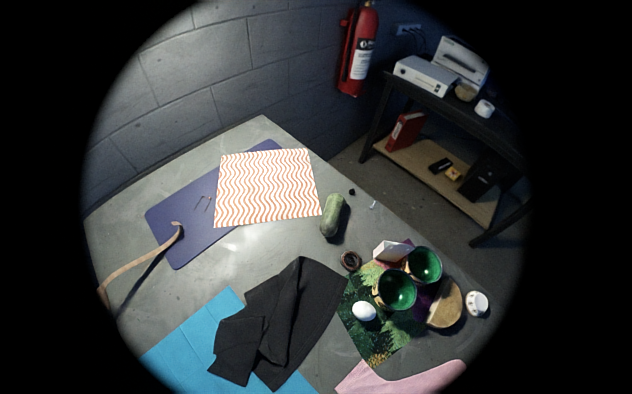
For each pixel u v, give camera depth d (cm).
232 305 45.9
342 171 184.8
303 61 94.5
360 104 165.1
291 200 62.7
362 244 56.2
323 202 63.1
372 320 45.7
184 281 48.0
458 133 232.9
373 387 37.9
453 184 158.4
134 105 56.1
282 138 78.3
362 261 53.5
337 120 155.5
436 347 42.4
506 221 116.4
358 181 179.4
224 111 83.0
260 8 63.1
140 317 42.2
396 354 41.8
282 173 68.0
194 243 53.1
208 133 84.2
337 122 157.5
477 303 45.9
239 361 38.6
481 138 104.9
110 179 63.8
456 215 165.6
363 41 92.8
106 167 60.2
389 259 52.7
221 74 71.3
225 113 84.0
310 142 148.2
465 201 149.5
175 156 79.4
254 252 53.3
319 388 37.8
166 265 49.7
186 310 44.4
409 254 47.6
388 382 38.4
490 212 145.2
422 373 39.1
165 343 39.9
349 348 42.4
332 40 97.5
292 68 93.0
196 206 58.8
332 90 126.3
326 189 65.9
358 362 40.8
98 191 62.2
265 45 75.4
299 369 39.7
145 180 64.0
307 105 119.0
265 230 56.9
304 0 71.4
